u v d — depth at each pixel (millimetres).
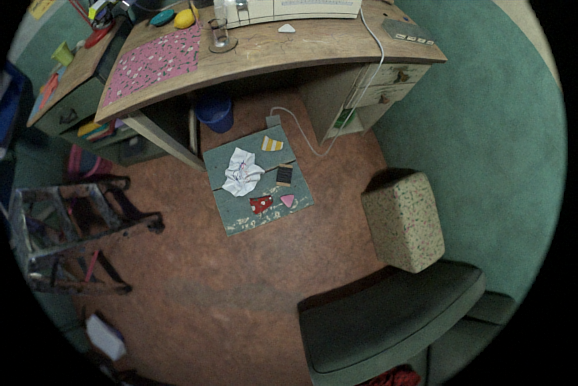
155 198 943
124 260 768
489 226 327
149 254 809
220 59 343
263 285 784
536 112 142
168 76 329
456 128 484
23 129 453
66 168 977
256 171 561
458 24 327
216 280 785
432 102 583
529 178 180
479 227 375
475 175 412
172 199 946
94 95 392
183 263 809
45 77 381
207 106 1048
